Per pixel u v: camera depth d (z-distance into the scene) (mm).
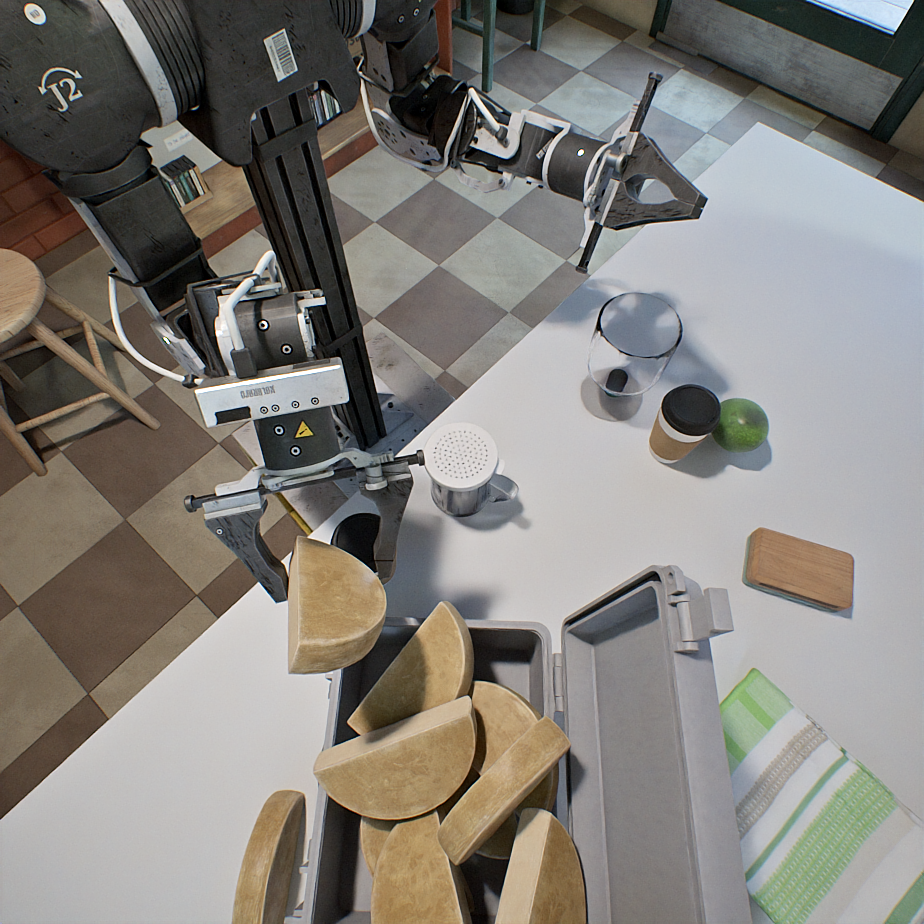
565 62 2442
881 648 638
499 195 2073
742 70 2385
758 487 723
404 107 700
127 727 592
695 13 2358
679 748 331
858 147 2221
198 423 1637
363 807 471
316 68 485
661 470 732
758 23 2239
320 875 469
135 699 604
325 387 367
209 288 433
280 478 417
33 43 366
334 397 370
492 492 715
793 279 879
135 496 1536
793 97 2330
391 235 1976
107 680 1332
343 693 535
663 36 2488
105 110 406
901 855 536
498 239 1975
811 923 517
